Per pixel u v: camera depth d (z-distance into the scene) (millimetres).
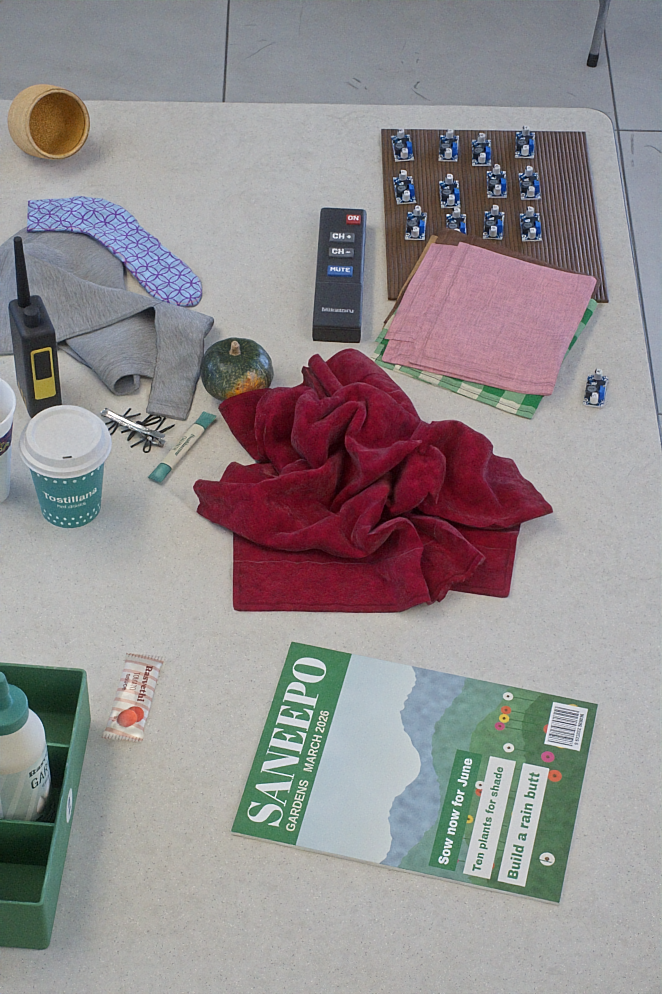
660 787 1878
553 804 1858
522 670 1958
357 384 2093
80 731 1845
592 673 1957
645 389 2196
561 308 2244
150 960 1755
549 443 2143
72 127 2410
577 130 2465
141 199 2369
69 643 1965
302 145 2436
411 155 2416
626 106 3684
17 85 3682
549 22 3835
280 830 1834
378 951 1766
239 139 2440
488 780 1872
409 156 2416
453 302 2246
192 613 1991
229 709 1921
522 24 3829
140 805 1853
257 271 2297
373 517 2019
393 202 2369
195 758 1886
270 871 1813
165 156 2417
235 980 1745
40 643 1964
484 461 2049
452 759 1886
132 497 2083
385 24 3820
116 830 1835
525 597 2014
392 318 2246
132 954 1758
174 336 2203
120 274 2268
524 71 3741
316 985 1744
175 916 1782
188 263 2303
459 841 1831
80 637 1970
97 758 1883
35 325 2062
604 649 1976
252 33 3793
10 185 2379
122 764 1880
